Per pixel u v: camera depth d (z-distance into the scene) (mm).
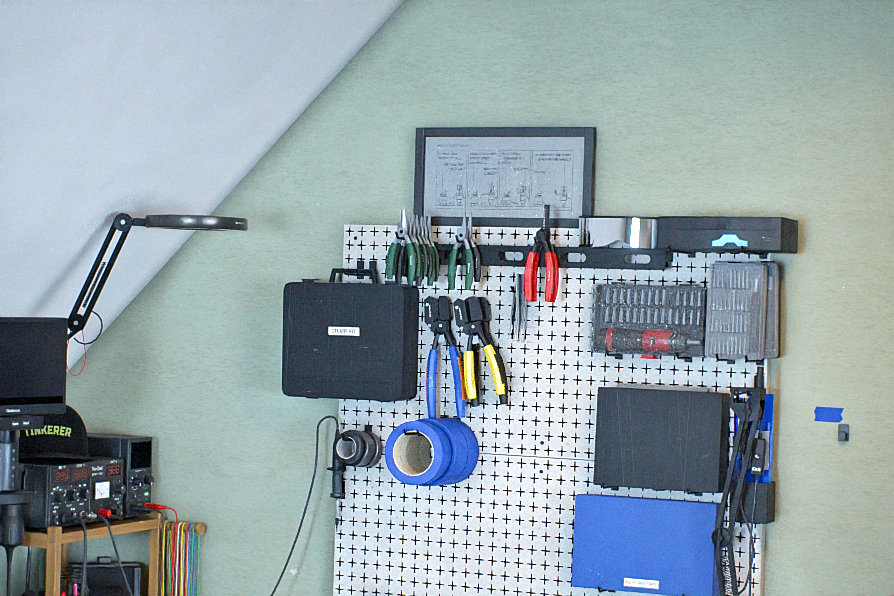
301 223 4136
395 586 4026
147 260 4190
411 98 4044
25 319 3703
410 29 4046
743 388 3660
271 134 4120
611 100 3883
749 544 3694
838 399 3712
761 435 3694
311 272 4127
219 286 4208
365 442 3979
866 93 3696
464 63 4001
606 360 3860
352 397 3991
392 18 4061
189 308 4235
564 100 3920
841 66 3714
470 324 3914
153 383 4267
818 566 3724
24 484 3902
